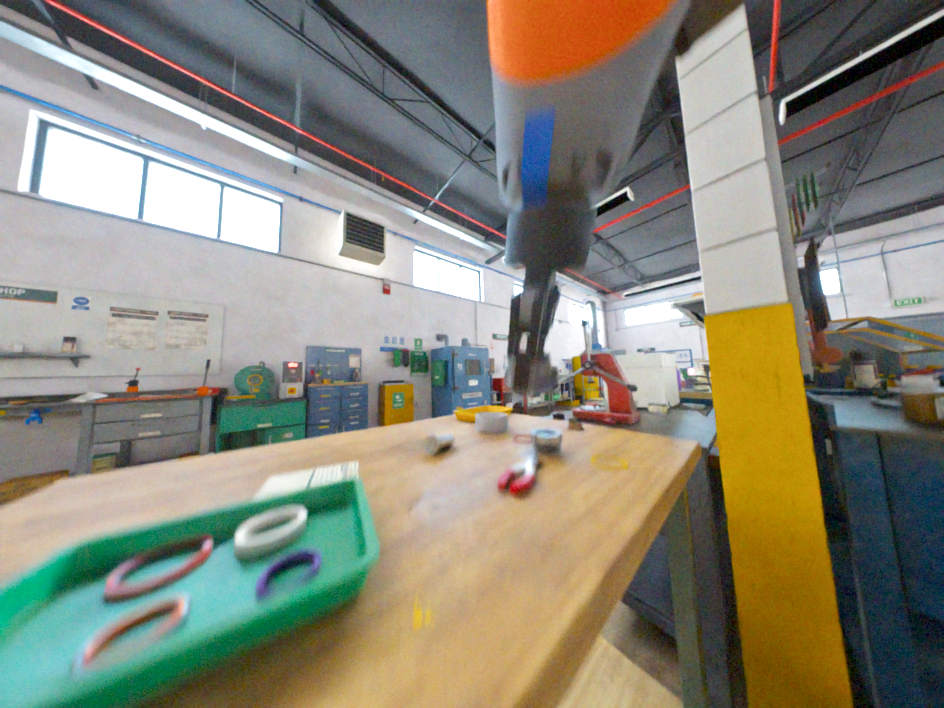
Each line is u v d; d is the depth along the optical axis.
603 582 0.200
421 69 2.567
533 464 0.434
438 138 2.901
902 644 0.482
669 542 0.553
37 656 0.152
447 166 3.747
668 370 1.397
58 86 2.210
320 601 0.176
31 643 0.160
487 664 0.145
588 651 0.174
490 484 0.379
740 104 0.653
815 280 0.614
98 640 0.156
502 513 0.300
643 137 3.186
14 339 1.970
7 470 1.914
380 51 2.425
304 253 3.353
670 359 1.456
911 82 2.341
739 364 0.636
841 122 3.255
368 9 2.130
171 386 2.489
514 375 0.223
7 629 0.169
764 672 0.587
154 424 1.981
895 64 2.624
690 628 0.520
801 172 4.061
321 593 0.176
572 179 0.158
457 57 2.463
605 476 0.396
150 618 0.175
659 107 2.972
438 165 3.724
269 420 2.525
